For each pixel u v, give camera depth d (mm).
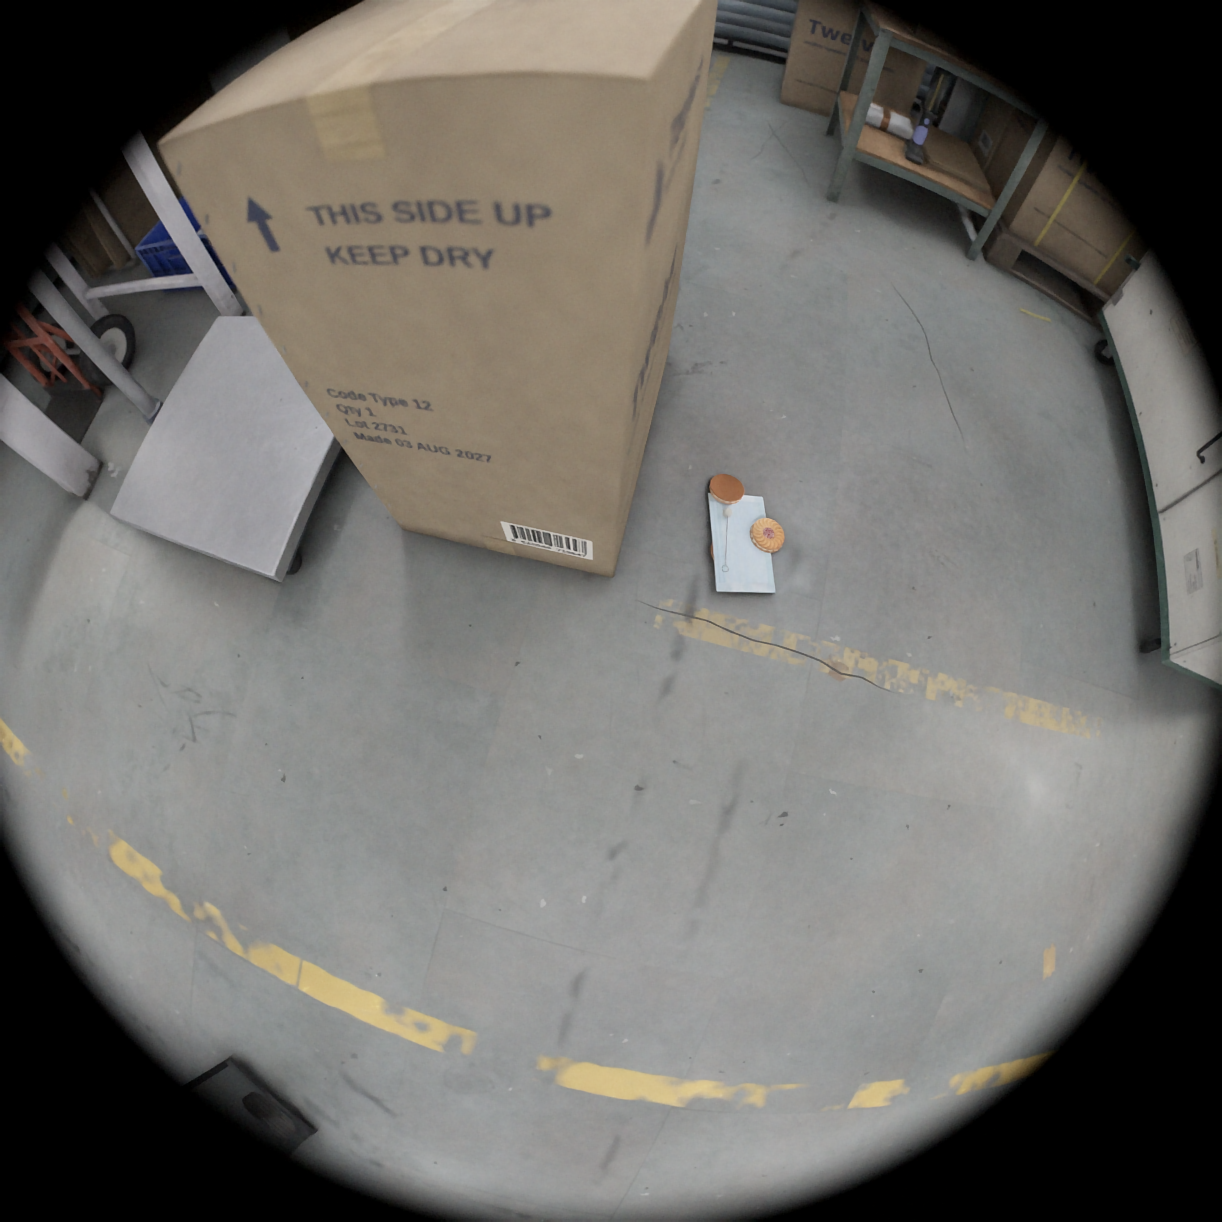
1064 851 778
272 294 414
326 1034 696
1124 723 848
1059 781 823
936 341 1115
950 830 810
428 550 953
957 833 807
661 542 958
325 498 983
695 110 461
